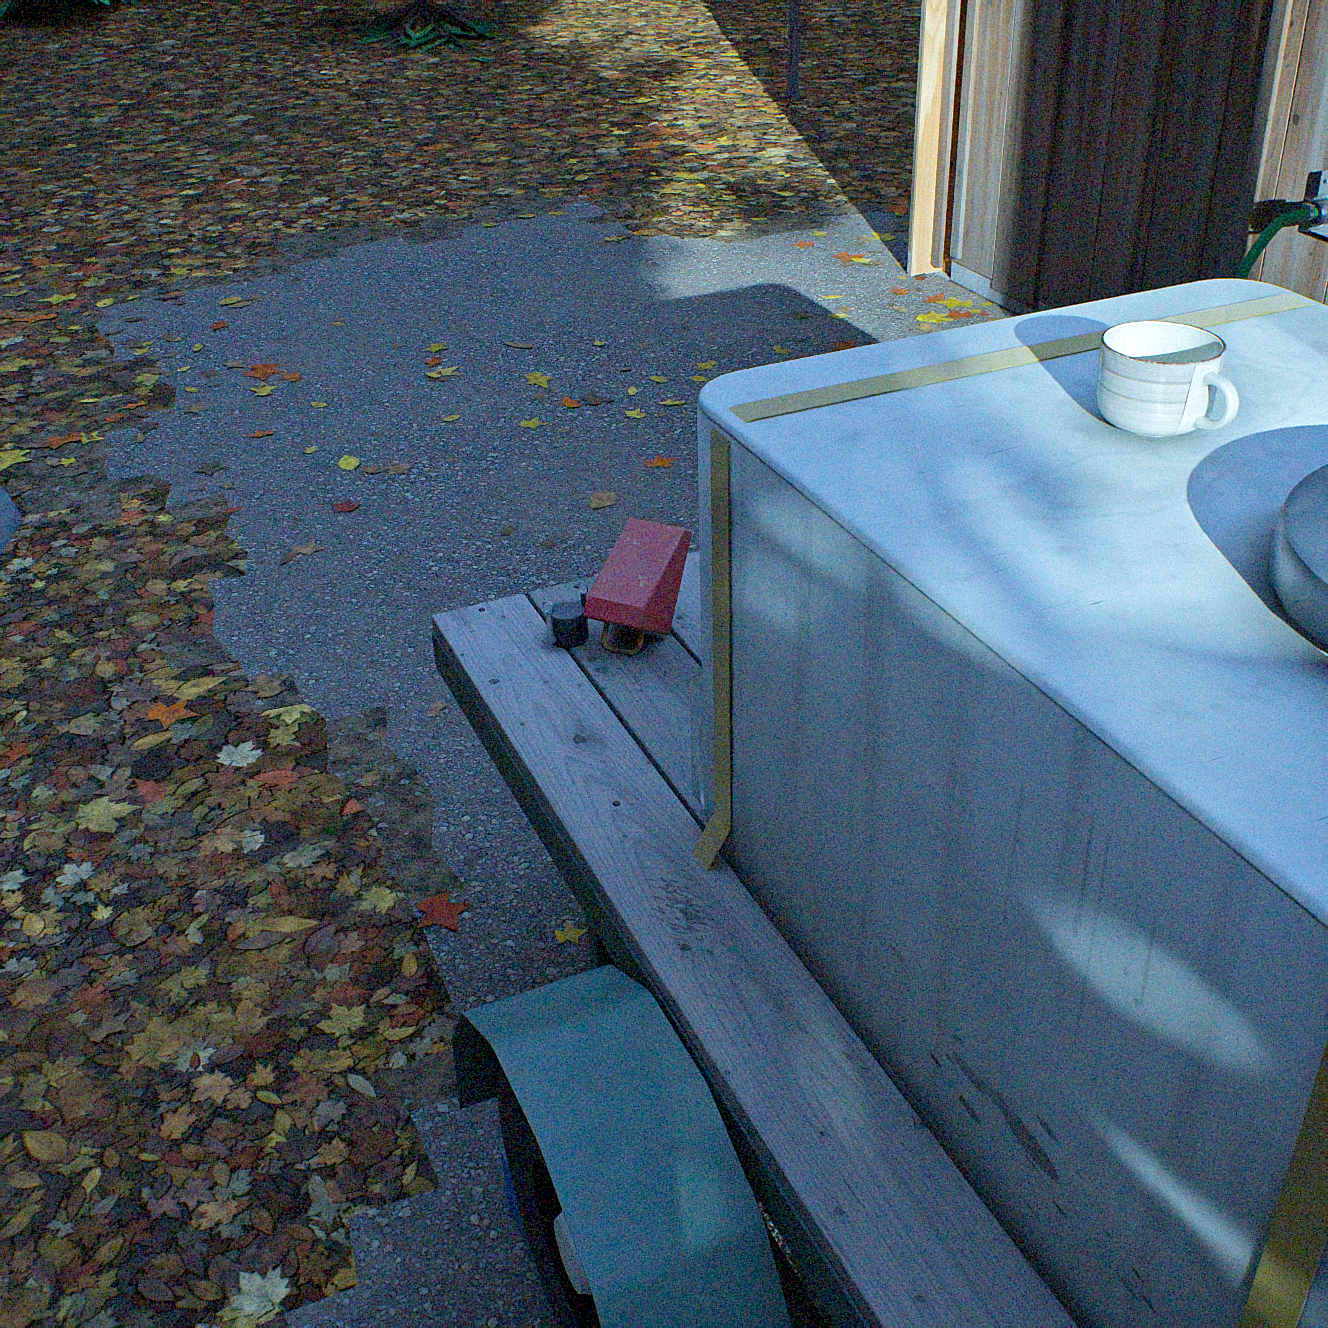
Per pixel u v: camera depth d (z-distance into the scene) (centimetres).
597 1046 147.2
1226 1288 100.8
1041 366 151.7
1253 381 147.2
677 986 153.9
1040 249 440.3
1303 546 107.1
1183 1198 103.0
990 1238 127.6
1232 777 93.8
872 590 123.2
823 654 134.8
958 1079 130.7
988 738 112.1
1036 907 111.7
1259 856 87.7
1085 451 134.5
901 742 125.1
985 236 464.7
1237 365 150.8
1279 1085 90.6
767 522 138.8
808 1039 147.3
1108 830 100.7
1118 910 101.9
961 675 113.5
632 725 193.4
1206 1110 98.1
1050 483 129.3
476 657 208.2
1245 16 348.8
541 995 159.7
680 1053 146.2
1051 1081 115.9
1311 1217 90.3
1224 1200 98.7
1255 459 132.3
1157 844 96.1
